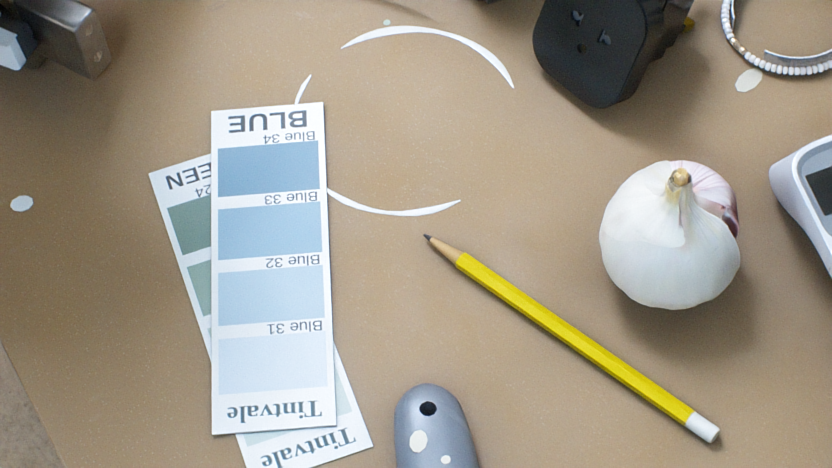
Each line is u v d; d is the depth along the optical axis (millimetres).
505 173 787
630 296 733
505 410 728
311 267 765
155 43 835
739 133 791
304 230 775
